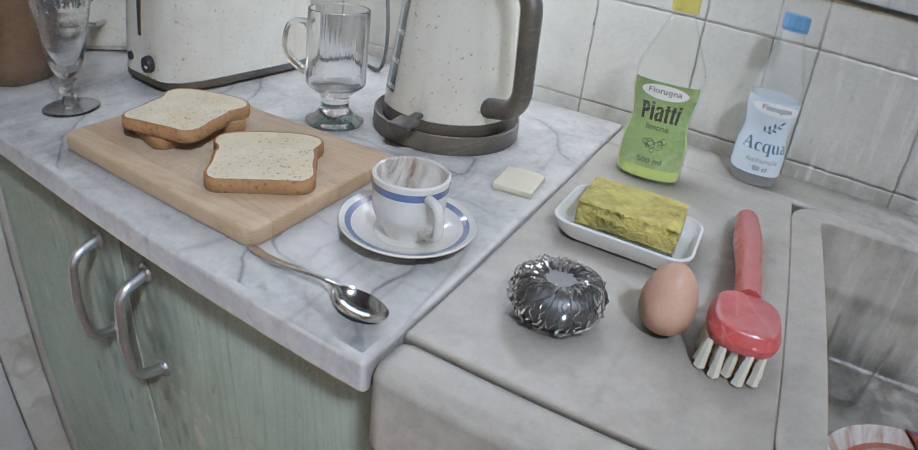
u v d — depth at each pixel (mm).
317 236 491
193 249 452
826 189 702
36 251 738
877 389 601
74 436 963
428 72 651
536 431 324
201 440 627
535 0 575
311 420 482
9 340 875
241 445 574
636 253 491
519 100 614
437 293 438
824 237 617
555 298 390
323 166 571
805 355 399
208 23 754
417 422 354
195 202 483
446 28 631
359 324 396
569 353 389
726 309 379
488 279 460
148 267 551
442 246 477
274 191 508
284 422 508
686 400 353
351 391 437
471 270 475
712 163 738
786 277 498
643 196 534
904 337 594
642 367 380
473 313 420
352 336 384
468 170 639
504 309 427
